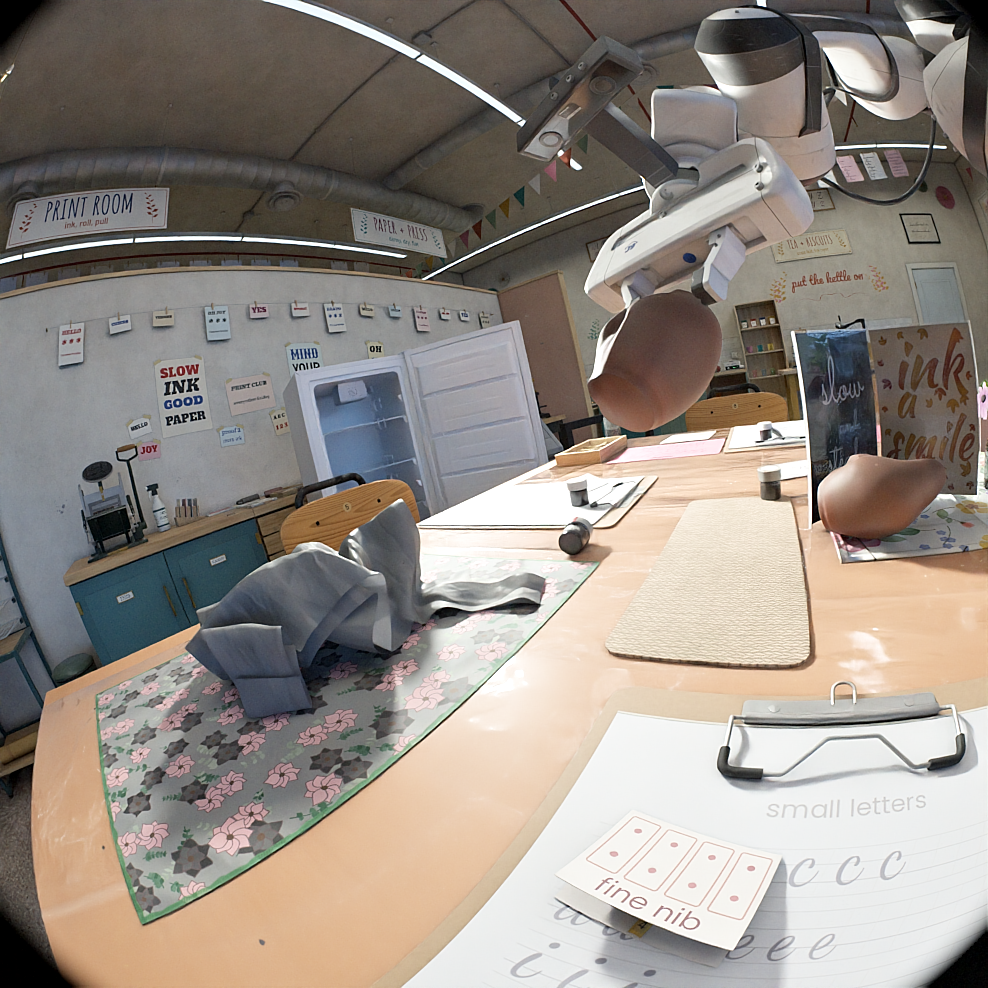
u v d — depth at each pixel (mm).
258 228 3594
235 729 200
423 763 171
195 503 1662
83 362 1259
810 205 160
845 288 3779
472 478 1570
